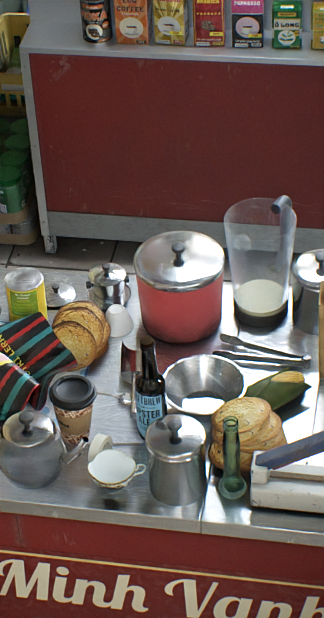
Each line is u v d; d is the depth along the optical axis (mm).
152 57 4160
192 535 2797
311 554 2763
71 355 3008
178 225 4505
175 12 4101
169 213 4487
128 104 4275
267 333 3073
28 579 2975
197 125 4272
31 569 2953
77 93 4286
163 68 4177
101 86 4255
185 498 2737
